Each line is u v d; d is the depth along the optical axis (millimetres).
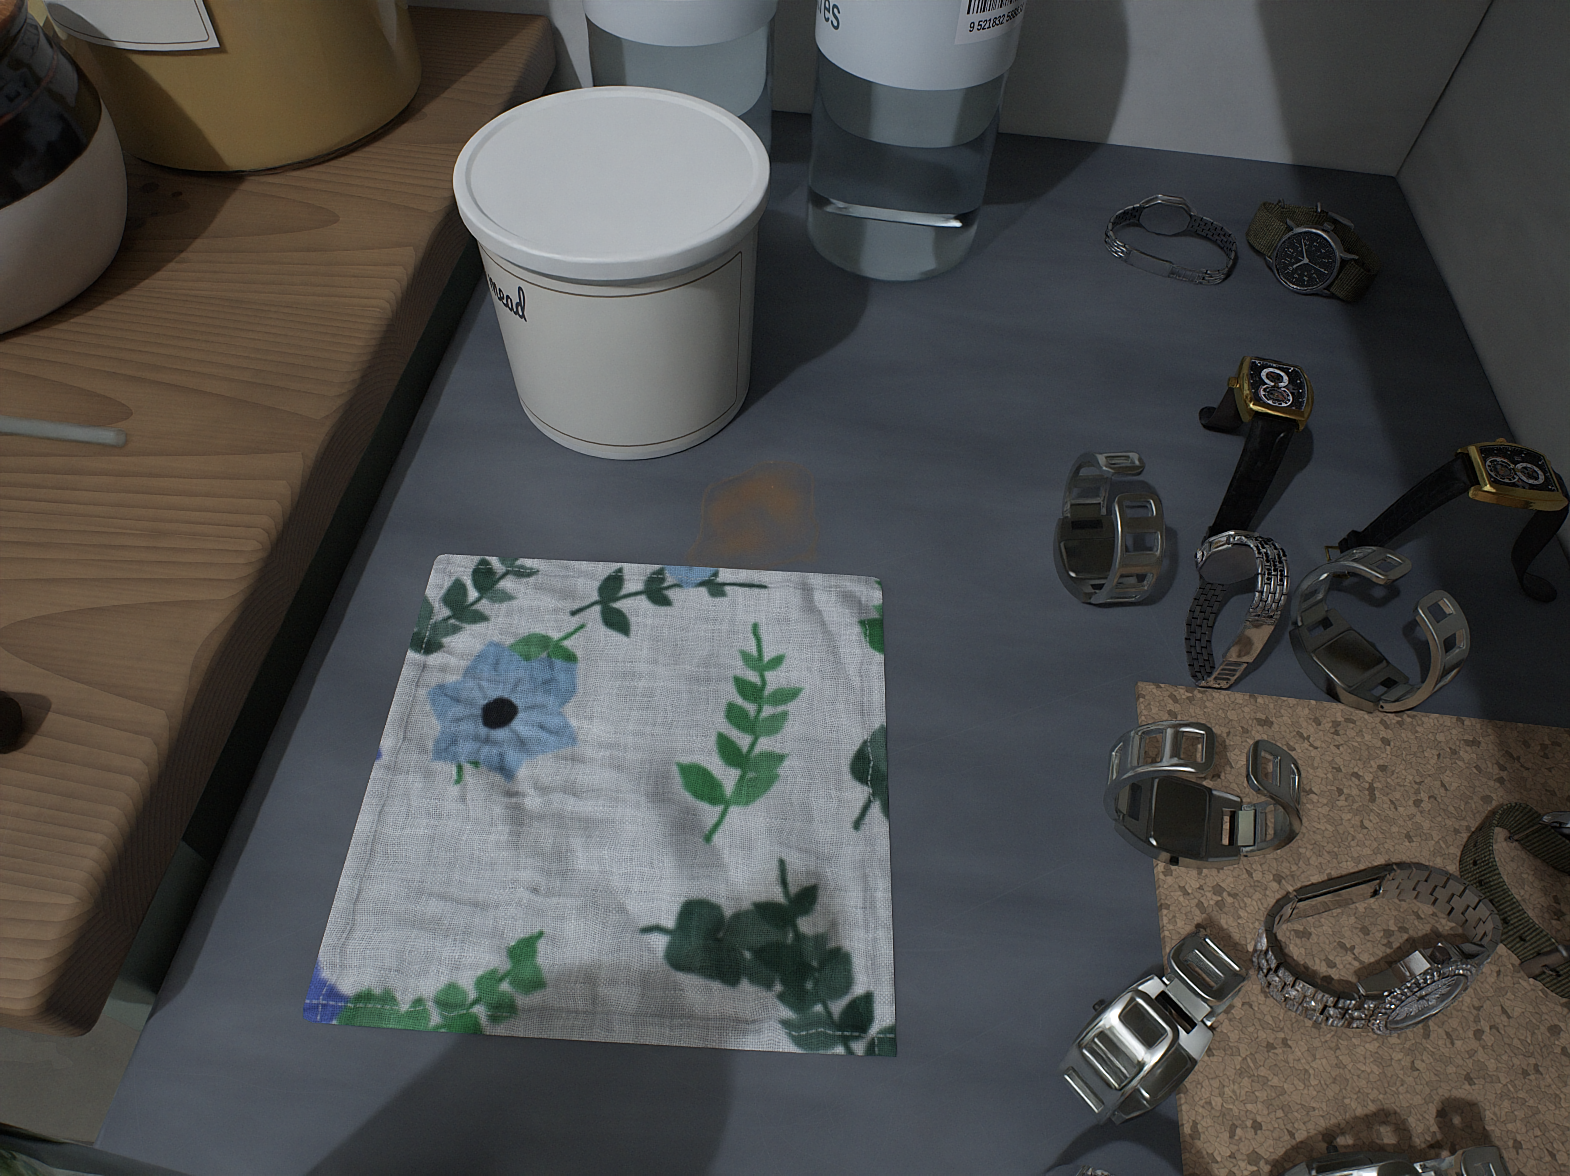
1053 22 601
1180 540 455
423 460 466
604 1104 312
